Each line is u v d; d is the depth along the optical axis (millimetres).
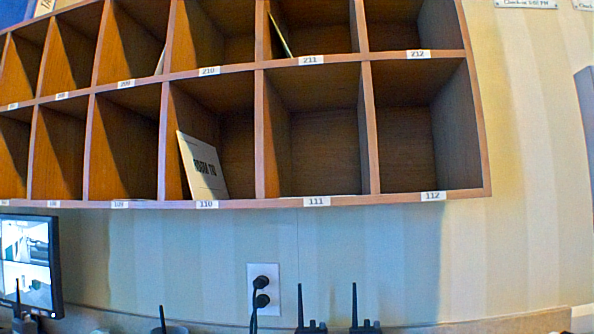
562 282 557
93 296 707
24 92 623
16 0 699
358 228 641
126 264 704
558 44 623
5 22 694
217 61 688
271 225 667
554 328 529
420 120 644
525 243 583
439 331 569
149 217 710
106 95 519
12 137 591
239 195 678
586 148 583
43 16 555
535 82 622
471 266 596
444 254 608
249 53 719
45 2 716
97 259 717
